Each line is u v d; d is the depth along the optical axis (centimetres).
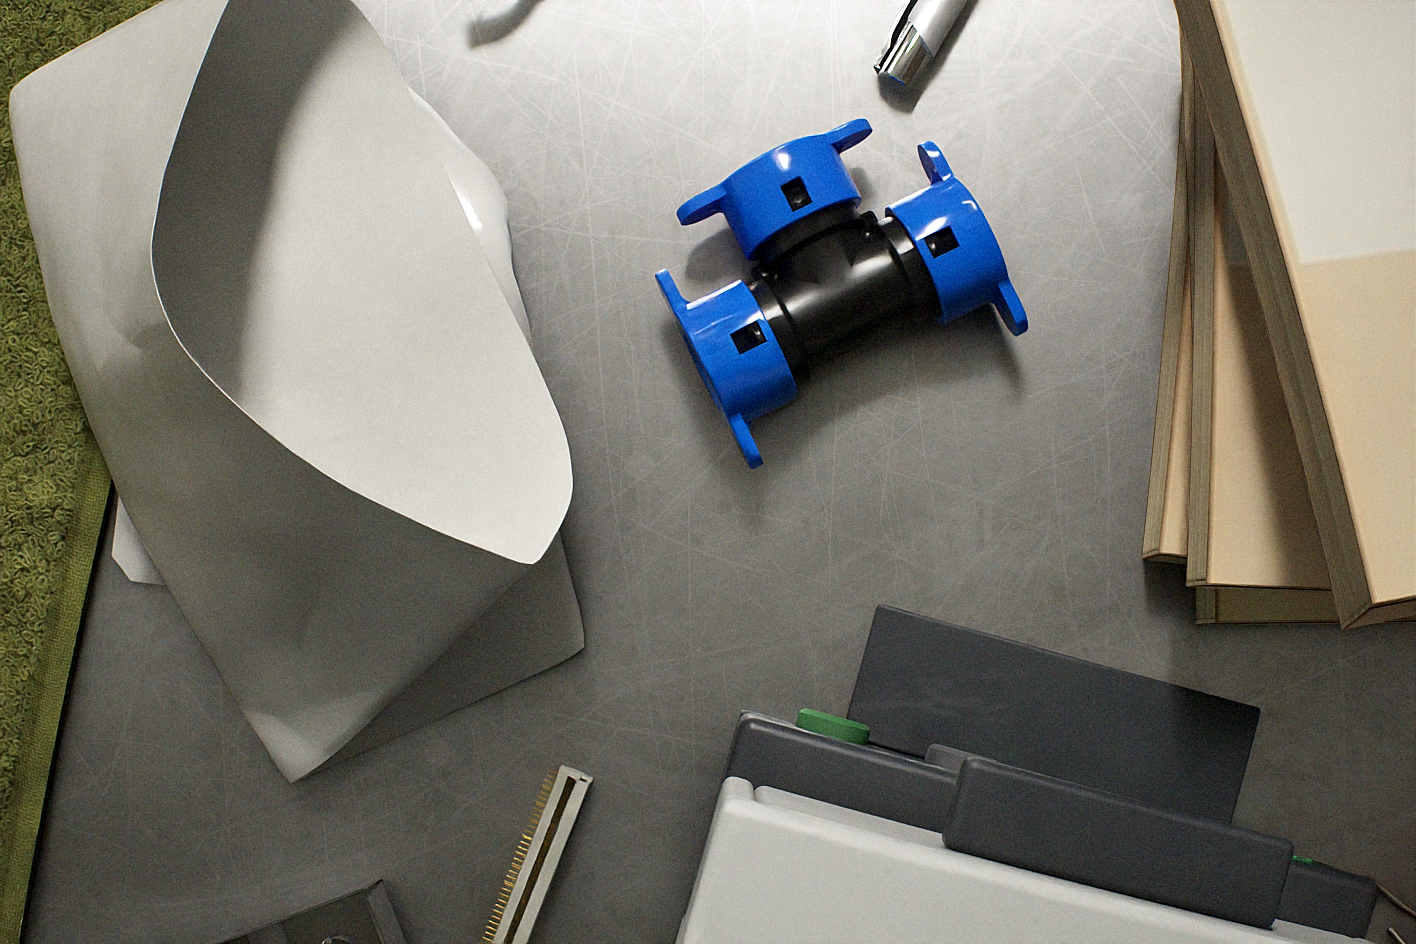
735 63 45.1
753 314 41.7
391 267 42.0
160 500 39.5
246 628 40.3
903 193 44.8
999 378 44.4
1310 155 35.4
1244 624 41.3
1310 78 35.9
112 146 38.9
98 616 43.9
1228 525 38.4
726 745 43.6
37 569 43.6
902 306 42.4
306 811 43.5
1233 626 43.9
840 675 43.8
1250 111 35.6
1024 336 44.5
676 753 43.6
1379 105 35.8
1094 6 45.3
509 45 45.2
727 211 42.9
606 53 45.2
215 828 43.4
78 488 43.8
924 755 42.2
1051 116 45.0
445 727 43.7
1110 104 45.1
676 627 43.9
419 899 43.3
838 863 30.4
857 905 30.4
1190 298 42.7
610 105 45.0
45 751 43.2
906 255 42.0
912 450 44.3
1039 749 42.2
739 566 44.0
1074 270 44.7
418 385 42.3
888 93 45.1
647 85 45.1
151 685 43.7
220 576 39.6
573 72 45.1
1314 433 34.7
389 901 42.7
